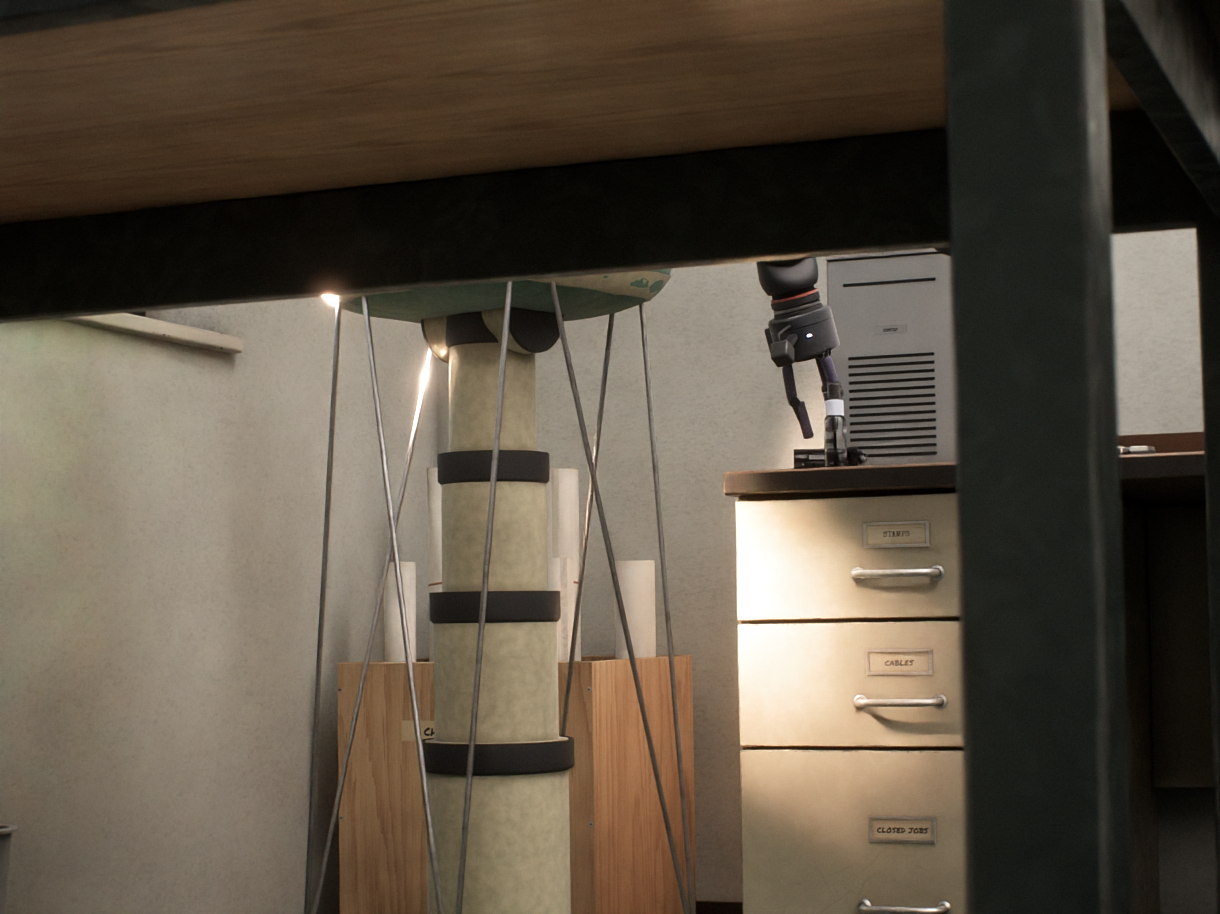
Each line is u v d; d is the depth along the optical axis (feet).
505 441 7.849
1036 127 2.140
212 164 4.683
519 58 3.841
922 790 8.557
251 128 4.348
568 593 10.495
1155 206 4.268
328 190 4.985
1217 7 3.559
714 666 11.580
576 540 11.481
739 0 3.496
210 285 5.085
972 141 2.164
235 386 10.294
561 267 4.746
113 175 4.776
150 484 9.596
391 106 4.185
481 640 7.285
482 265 4.819
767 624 8.846
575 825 10.164
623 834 10.453
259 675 10.386
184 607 9.808
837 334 9.709
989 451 2.139
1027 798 2.104
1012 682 2.116
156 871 9.502
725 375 11.656
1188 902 10.574
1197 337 10.728
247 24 3.584
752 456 11.571
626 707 10.557
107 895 9.152
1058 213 2.127
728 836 11.492
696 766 11.583
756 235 4.581
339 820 10.636
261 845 10.332
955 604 8.554
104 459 9.278
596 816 10.147
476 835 7.646
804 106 4.240
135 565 9.461
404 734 10.529
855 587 8.712
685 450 11.716
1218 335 4.169
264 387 10.542
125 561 9.392
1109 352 2.191
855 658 8.694
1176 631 10.345
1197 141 3.487
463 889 7.650
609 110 4.250
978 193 2.159
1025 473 2.124
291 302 10.817
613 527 11.847
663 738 11.011
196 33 3.632
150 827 9.476
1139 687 10.035
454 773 7.681
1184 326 10.755
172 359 9.801
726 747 11.526
